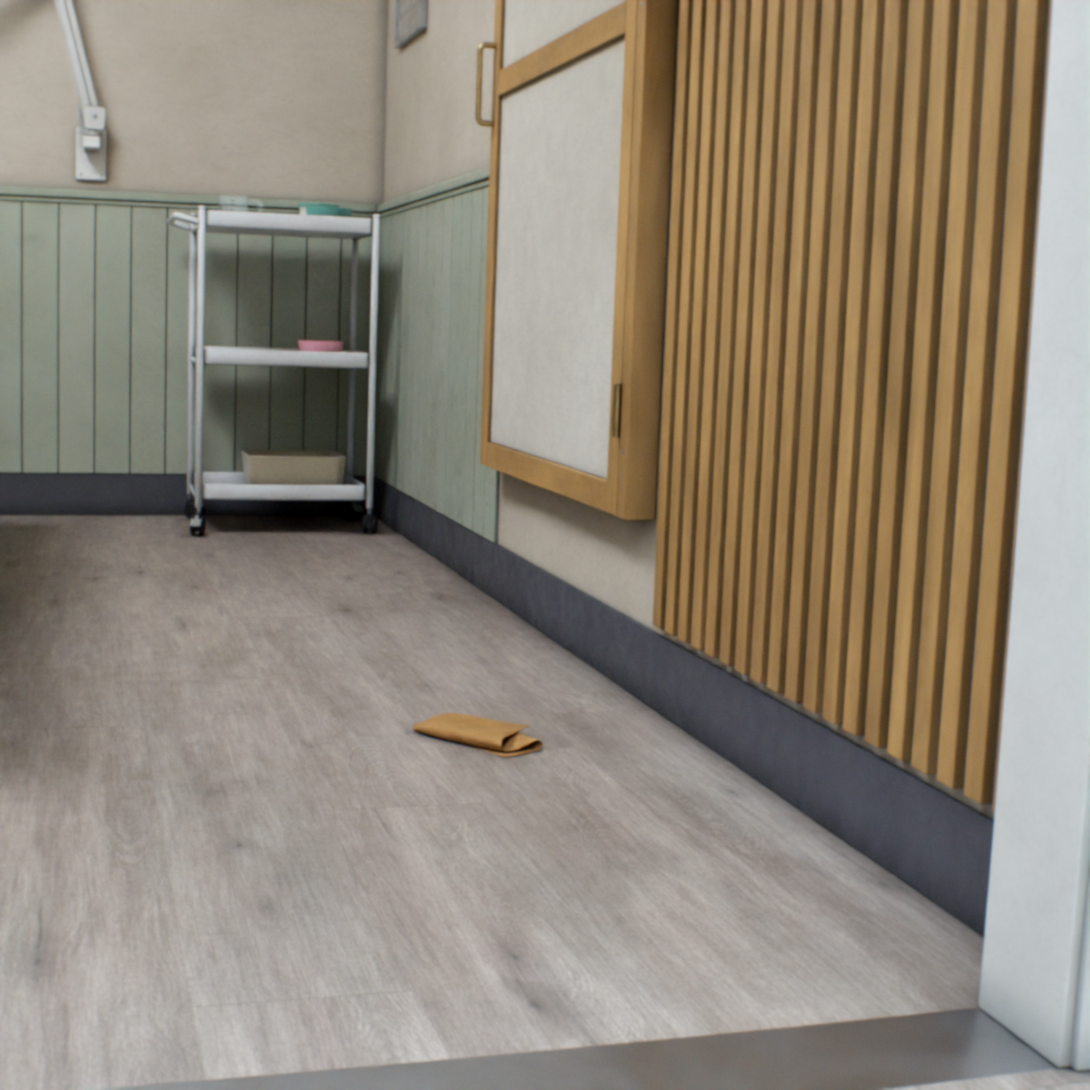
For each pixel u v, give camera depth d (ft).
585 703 8.029
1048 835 4.180
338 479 14.110
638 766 6.906
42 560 11.906
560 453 9.049
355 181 14.901
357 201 14.931
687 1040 4.238
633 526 8.279
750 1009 4.449
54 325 14.313
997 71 4.881
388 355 14.559
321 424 15.097
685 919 5.121
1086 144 4.009
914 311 5.452
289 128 14.669
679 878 5.506
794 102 6.313
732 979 4.654
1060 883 4.127
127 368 14.539
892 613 5.588
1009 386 4.835
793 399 6.304
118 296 14.430
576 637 9.155
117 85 14.202
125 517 14.566
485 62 11.234
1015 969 4.324
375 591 11.101
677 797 6.466
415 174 13.543
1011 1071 4.108
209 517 14.787
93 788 6.276
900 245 5.474
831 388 5.984
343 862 5.540
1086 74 4.004
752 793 6.559
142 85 14.261
